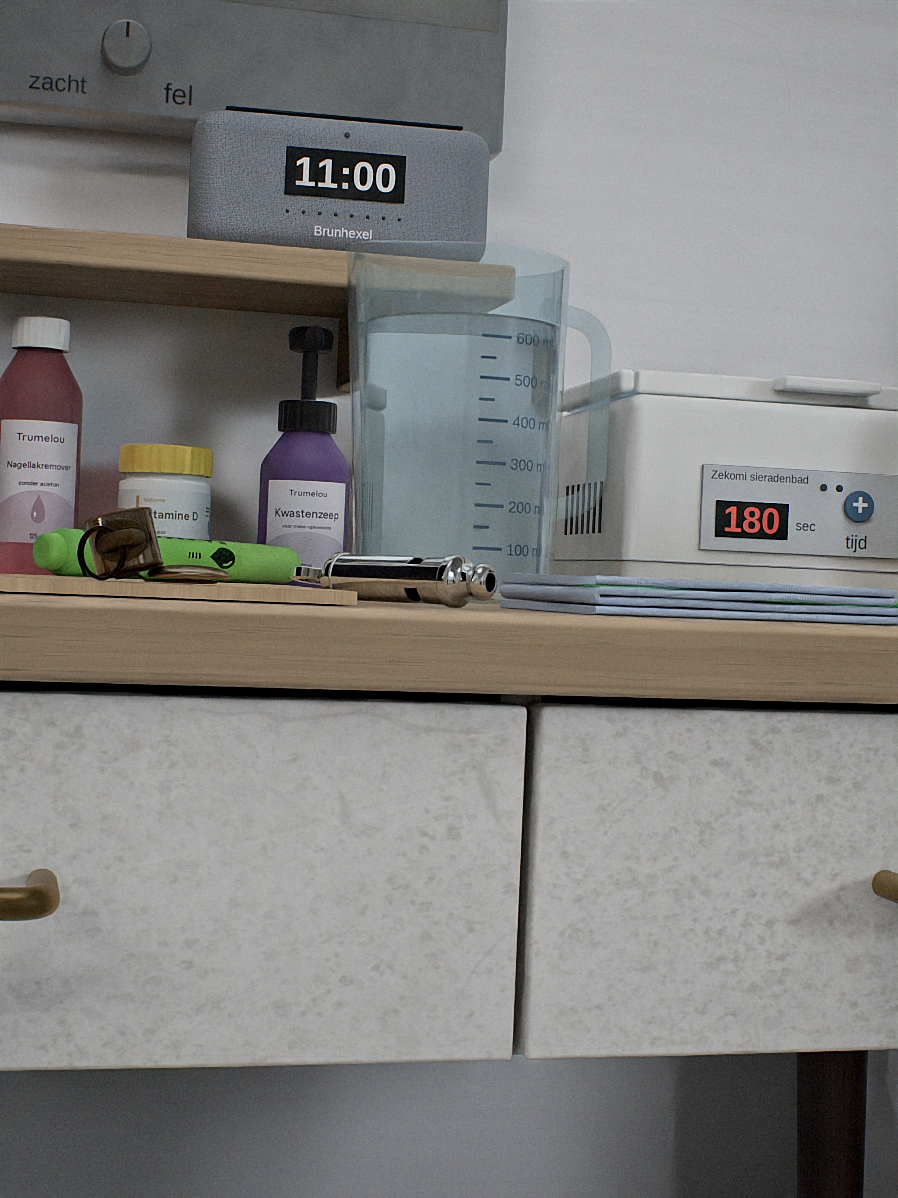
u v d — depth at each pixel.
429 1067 1.012
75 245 0.851
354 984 0.540
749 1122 1.059
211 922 0.529
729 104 1.047
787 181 1.057
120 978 0.523
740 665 0.555
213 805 0.529
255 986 0.532
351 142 0.897
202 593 0.535
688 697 0.553
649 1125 1.044
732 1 1.047
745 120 1.050
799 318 1.060
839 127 1.064
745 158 1.050
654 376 0.850
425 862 0.544
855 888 0.579
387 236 0.901
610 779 0.558
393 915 0.542
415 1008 0.544
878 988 0.581
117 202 0.964
